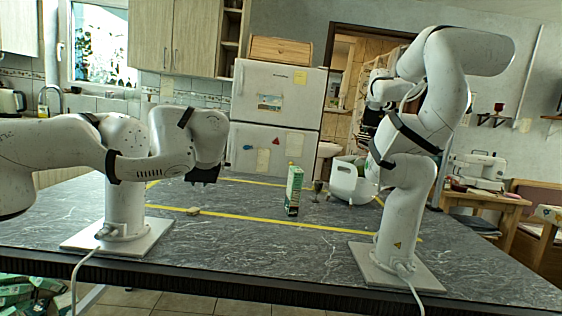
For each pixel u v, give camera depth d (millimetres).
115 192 677
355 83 3450
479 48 536
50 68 2189
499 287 724
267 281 631
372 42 3365
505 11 2099
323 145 3455
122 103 2199
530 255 2141
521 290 723
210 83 2188
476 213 2357
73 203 889
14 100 2023
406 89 897
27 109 2189
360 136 2739
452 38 534
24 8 1948
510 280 766
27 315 1299
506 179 2399
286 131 1641
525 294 708
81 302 1225
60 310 1381
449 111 561
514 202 1953
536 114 2301
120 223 693
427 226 1086
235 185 1287
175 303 1575
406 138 604
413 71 735
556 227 1866
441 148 618
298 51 1613
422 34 657
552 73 2243
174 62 1814
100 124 700
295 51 1611
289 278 648
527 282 767
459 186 1974
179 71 1860
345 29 2136
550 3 1885
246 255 720
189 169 495
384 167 651
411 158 676
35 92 2167
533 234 2147
